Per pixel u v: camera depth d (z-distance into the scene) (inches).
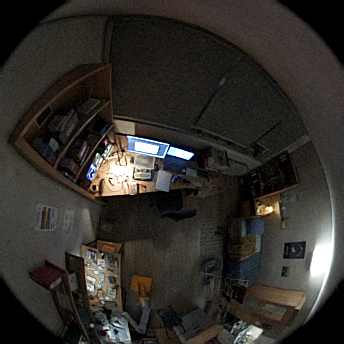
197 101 47.84
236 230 85.45
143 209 84.47
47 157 15.40
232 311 47.21
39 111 8.87
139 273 62.85
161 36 20.50
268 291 39.21
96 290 29.25
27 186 11.57
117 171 60.61
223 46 21.51
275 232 71.88
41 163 13.86
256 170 103.30
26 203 10.76
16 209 7.09
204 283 69.84
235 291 47.09
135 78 37.09
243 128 59.10
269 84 29.43
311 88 4.50
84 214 46.93
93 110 27.74
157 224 83.23
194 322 37.75
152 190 63.10
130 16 10.44
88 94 27.49
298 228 49.57
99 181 55.11
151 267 67.71
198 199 102.24
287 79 11.48
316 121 11.03
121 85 39.50
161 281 64.21
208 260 77.55
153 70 34.21
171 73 35.57
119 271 39.62
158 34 19.67
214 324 29.01
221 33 13.28
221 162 72.06
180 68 33.27
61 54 7.61
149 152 64.10
